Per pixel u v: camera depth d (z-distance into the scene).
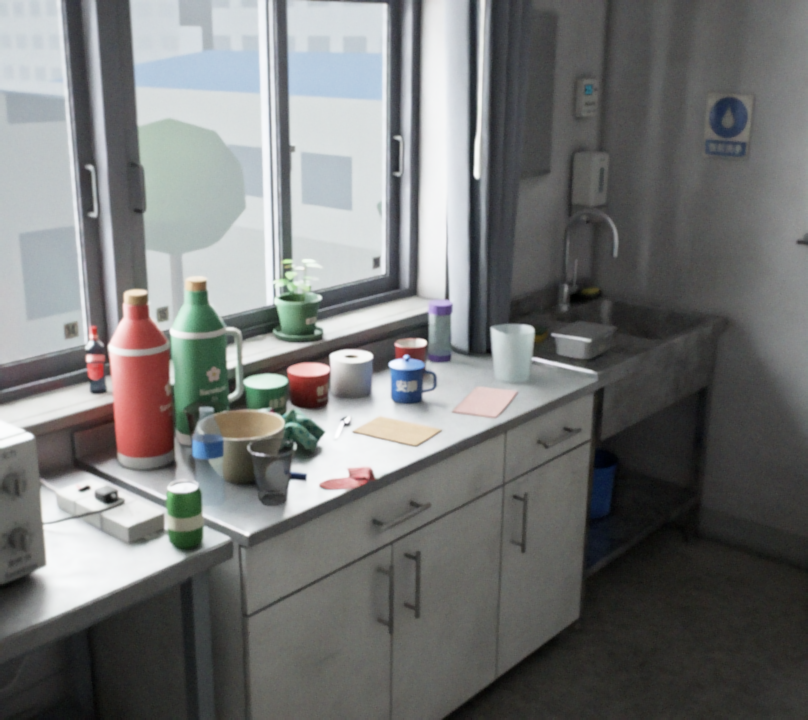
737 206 3.577
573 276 3.804
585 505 3.080
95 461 2.364
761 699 2.965
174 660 2.294
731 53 3.478
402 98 3.218
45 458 2.339
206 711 2.102
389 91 3.186
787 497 3.687
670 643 3.236
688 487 3.871
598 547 3.407
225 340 2.426
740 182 3.553
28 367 2.443
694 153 3.636
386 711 2.514
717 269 3.673
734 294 3.652
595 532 3.511
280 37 2.774
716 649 3.206
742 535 3.832
